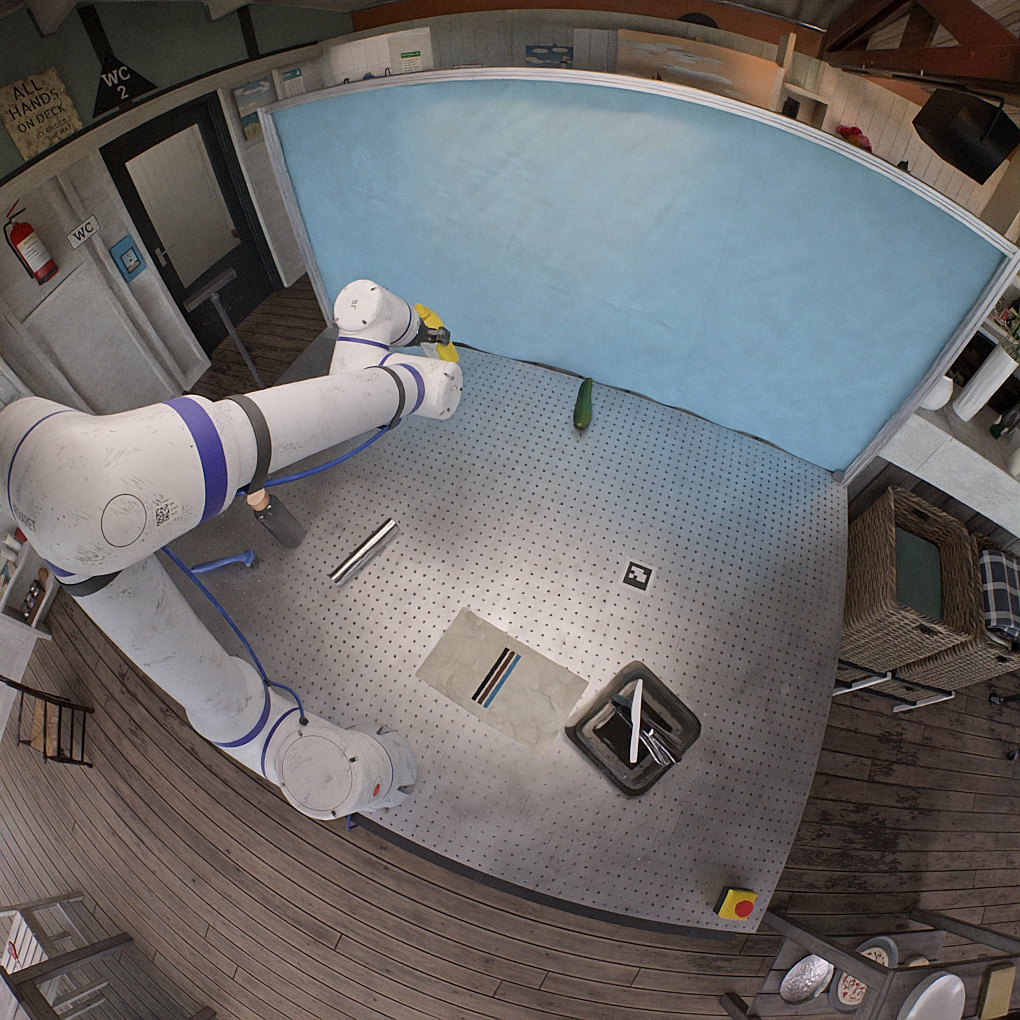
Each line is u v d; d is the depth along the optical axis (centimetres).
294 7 148.3
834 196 55.7
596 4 163.3
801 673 88.5
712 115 54.4
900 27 63.5
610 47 109.2
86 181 115.6
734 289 86.8
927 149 125.7
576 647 94.4
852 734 154.8
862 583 113.0
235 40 135.0
